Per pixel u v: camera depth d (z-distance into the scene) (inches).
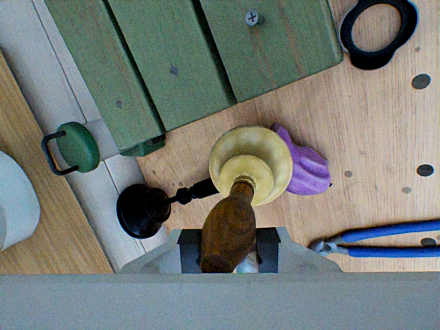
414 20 10.28
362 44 12.22
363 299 2.32
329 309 2.23
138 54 8.47
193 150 20.30
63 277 2.85
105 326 2.15
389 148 13.45
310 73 6.17
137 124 9.88
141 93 9.13
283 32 6.08
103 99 10.26
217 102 7.75
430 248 14.20
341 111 13.88
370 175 14.48
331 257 18.01
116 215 22.09
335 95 13.70
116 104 9.98
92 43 9.30
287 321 2.12
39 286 2.68
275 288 2.51
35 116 17.44
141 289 2.57
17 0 17.10
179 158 21.42
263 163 7.32
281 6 5.88
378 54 11.70
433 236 14.14
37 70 17.80
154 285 2.63
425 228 13.67
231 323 2.13
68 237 17.75
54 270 16.81
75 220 18.26
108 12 8.50
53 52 18.82
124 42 8.82
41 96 17.87
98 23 8.78
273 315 2.19
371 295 2.37
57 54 19.06
